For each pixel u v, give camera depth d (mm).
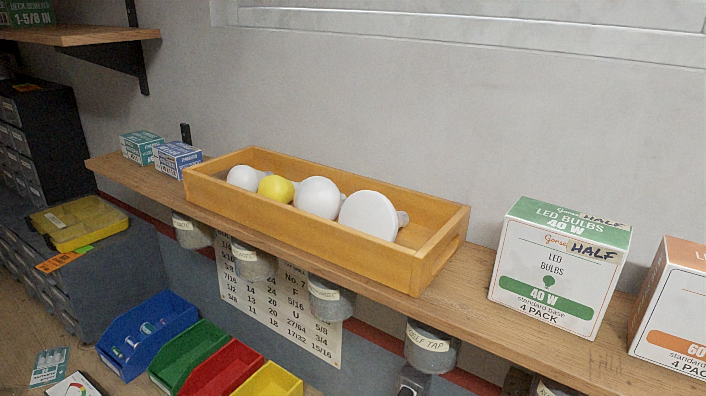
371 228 556
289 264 934
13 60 1471
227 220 676
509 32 546
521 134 548
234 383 974
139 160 879
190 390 1007
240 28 766
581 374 407
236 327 1187
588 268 423
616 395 388
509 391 680
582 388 407
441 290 526
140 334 1197
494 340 450
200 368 1017
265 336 1112
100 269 1132
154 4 885
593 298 431
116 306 1204
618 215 514
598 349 438
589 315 440
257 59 769
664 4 446
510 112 546
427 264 507
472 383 752
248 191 638
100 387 1008
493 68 538
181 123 967
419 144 641
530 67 512
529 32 532
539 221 446
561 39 514
